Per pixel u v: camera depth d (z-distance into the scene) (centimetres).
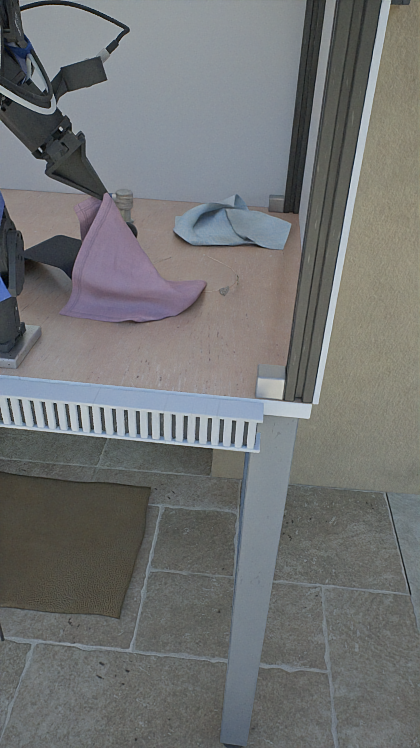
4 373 61.7
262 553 74.2
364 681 116.4
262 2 95.3
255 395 59.6
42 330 69.8
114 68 103.2
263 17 96.4
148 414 58.8
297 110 101.0
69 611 125.8
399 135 110.2
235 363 65.1
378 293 128.6
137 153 111.0
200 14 97.2
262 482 67.3
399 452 153.4
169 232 100.0
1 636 78.3
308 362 56.5
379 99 107.1
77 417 59.9
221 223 104.3
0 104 59.2
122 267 73.7
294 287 82.9
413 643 123.7
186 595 131.4
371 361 138.6
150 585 133.3
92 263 72.0
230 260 90.4
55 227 99.9
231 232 100.7
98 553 139.5
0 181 117.1
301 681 115.9
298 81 98.5
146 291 72.3
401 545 146.0
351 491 161.4
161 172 112.5
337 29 40.9
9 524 146.0
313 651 121.3
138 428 60.0
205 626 125.2
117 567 135.8
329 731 108.2
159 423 59.1
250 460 65.6
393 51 102.7
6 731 106.0
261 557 74.7
